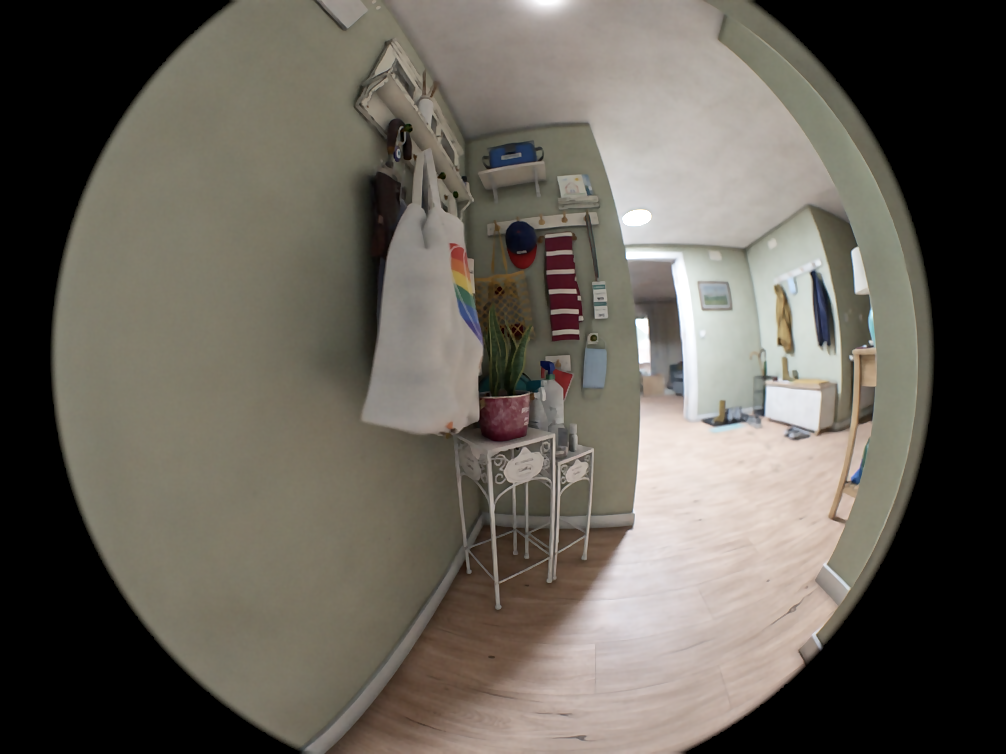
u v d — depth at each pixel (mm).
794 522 480
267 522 240
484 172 1087
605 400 1076
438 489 793
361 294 514
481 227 1235
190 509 130
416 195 608
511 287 1191
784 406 1567
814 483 601
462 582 756
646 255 2709
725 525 744
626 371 1056
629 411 1047
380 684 248
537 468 714
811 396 1172
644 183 1602
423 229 512
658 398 4428
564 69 727
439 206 596
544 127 1160
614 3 268
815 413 1094
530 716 186
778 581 278
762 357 2251
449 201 910
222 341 222
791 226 1331
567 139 1128
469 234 1250
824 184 597
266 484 259
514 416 709
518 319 1132
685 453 1715
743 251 2333
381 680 260
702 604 401
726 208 1633
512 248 1137
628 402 1049
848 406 837
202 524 139
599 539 951
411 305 395
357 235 491
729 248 2398
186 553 95
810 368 1370
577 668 330
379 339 396
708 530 766
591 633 453
